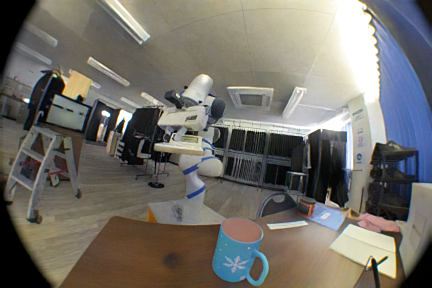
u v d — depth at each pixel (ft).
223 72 5.924
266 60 4.430
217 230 1.002
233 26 3.121
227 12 2.605
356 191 3.443
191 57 5.024
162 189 6.178
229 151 12.765
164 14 2.641
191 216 1.584
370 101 3.385
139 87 8.888
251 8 2.336
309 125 10.346
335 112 6.483
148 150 7.295
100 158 6.683
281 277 0.411
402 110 1.016
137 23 2.796
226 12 2.609
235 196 8.042
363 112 3.698
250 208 6.156
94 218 1.734
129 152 7.231
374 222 0.658
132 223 0.693
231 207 5.991
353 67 2.793
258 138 12.097
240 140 12.106
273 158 11.159
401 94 0.909
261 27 2.939
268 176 10.498
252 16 2.606
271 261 0.586
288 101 7.295
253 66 5.015
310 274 0.375
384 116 2.521
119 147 8.737
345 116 6.447
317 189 6.630
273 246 0.781
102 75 6.611
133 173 6.946
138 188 5.095
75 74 2.553
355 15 1.163
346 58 2.642
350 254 0.397
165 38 3.802
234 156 13.491
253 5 2.223
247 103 8.941
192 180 1.721
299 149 8.525
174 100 0.999
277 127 12.838
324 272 0.348
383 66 1.429
